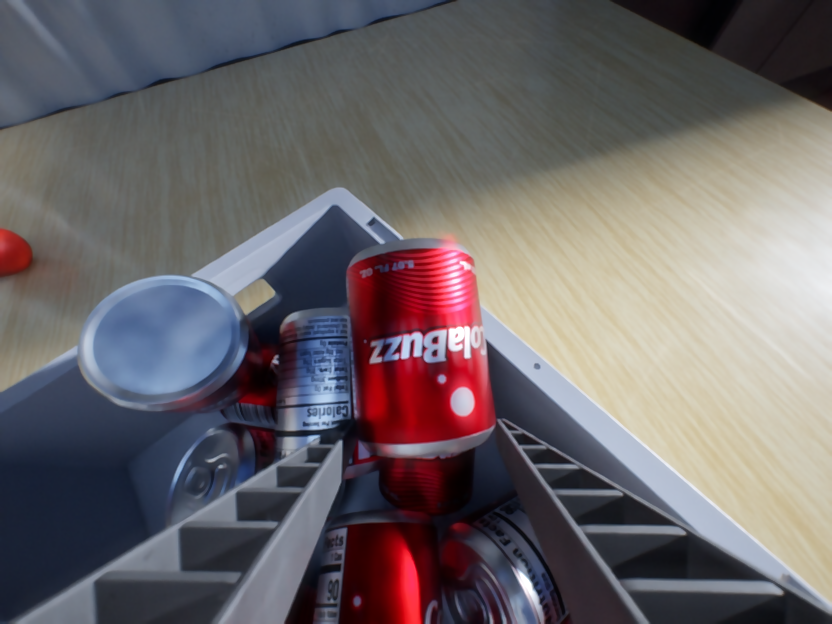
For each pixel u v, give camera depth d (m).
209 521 0.076
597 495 0.085
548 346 0.293
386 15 0.670
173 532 0.073
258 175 0.451
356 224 0.229
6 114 0.567
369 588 0.144
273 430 0.207
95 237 0.417
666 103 0.451
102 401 0.216
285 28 0.627
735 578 0.062
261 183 0.442
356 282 0.139
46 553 0.182
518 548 0.150
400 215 0.389
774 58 1.364
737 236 0.334
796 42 1.333
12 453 0.198
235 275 0.221
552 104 0.473
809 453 0.236
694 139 0.410
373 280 0.132
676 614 0.056
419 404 0.120
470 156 0.432
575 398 0.155
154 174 0.473
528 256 0.344
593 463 0.164
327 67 0.587
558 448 0.190
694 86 0.465
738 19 1.134
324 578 0.156
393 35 0.627
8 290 0.385
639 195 0.372
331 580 0.152
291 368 0.168
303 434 0.156
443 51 0.579
